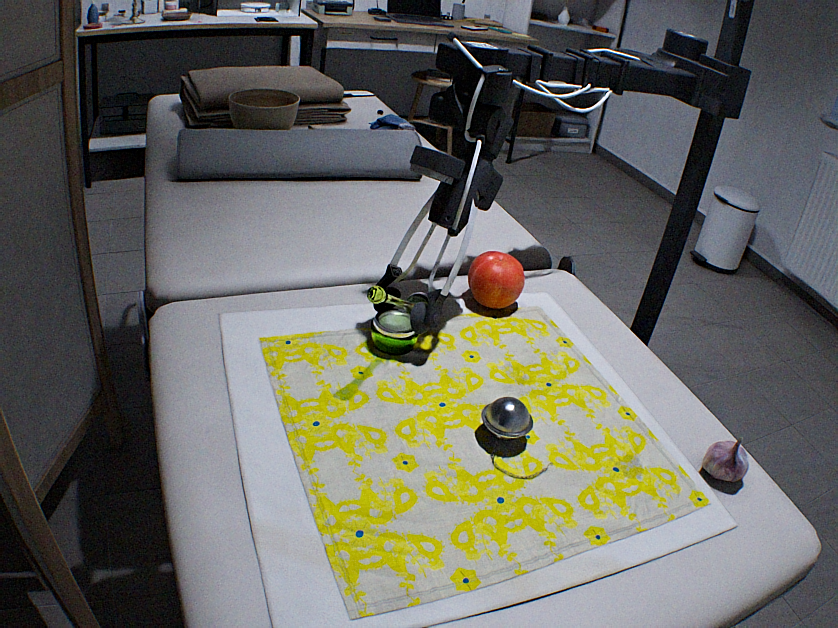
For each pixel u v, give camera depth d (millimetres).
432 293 770
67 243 1115
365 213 1146
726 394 2029
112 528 1269
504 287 885
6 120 836
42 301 1057
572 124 3967
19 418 1017
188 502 568
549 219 3030
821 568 1396
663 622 517
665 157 3529
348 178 1273
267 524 560
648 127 3622
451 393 756
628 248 2897
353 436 673
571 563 568
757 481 686
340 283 968
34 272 1014
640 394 808
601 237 2952
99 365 1316
